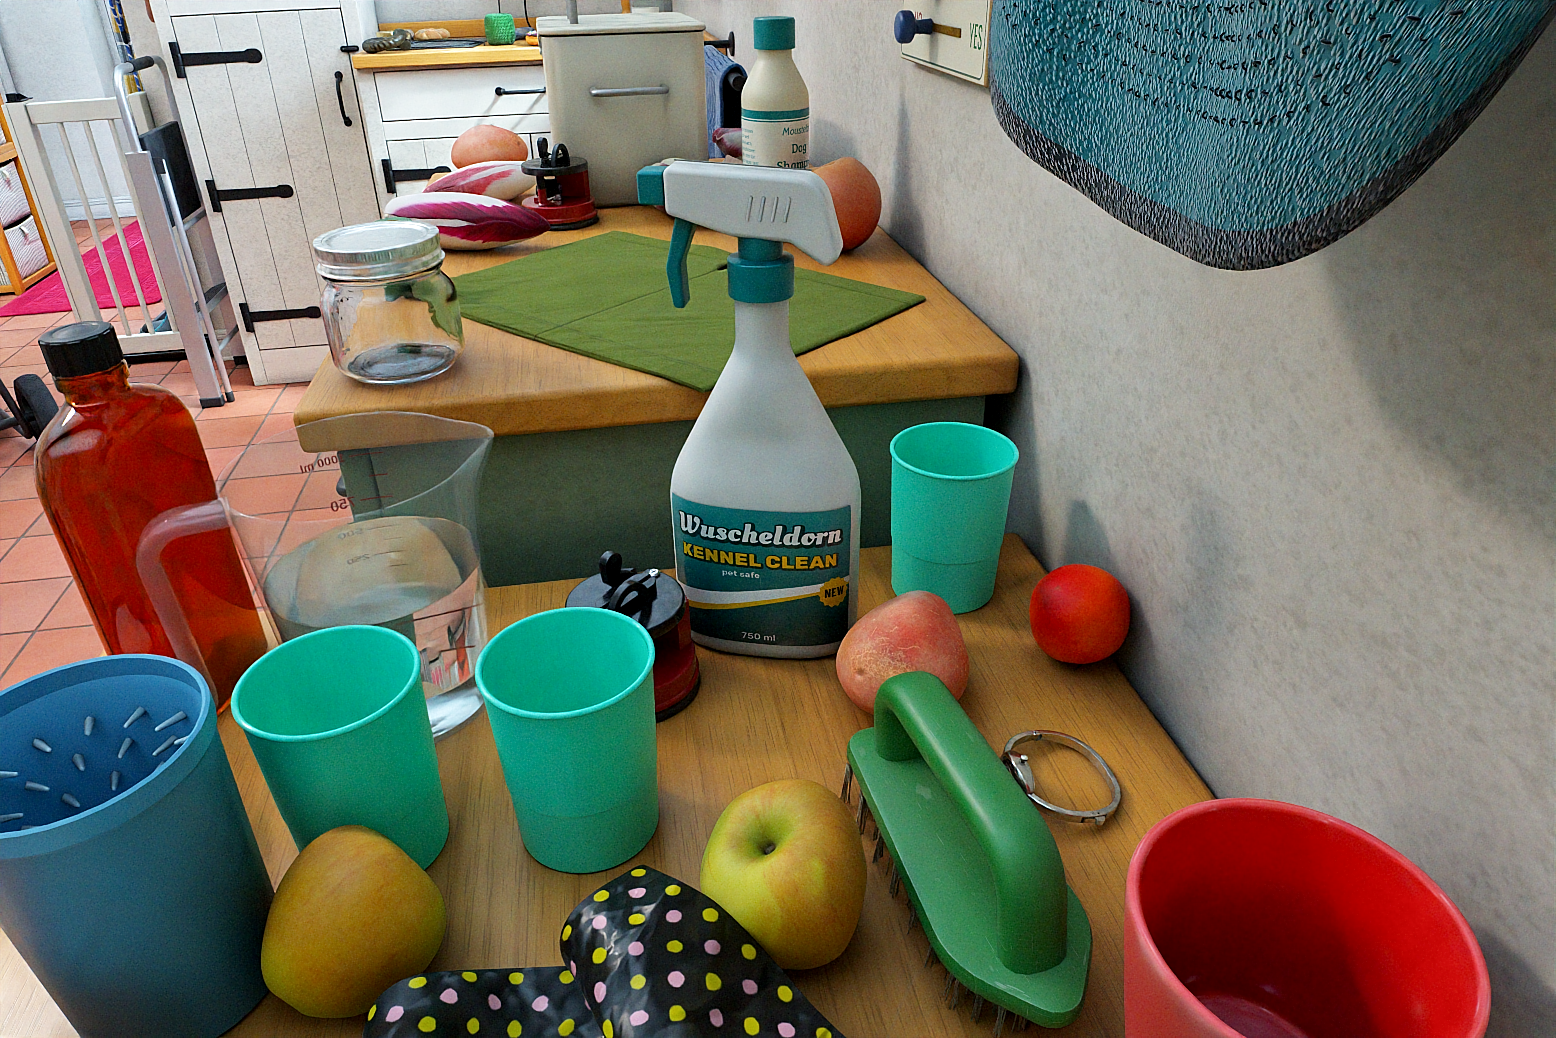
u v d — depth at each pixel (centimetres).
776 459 52.1
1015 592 63.9
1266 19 22.0
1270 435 42.7
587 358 66.9
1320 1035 36.3
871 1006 39.2
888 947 41.5
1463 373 32.4
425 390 62.5
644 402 63.7
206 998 36.8
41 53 452.2
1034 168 63.0
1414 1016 31.8
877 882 44.4
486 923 42.7
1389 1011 33.2
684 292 50.2
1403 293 34.5
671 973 35.1
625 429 65.7
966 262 76.6
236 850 37.0
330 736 38.6
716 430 52.4
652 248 89.0
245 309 283.0
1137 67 30.4
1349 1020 35.1
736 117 143.2
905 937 41.9
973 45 67.2
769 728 53.2
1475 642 33.0
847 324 70.9
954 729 40.7
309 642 44.2
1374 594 37.5
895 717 45.0
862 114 101.0
